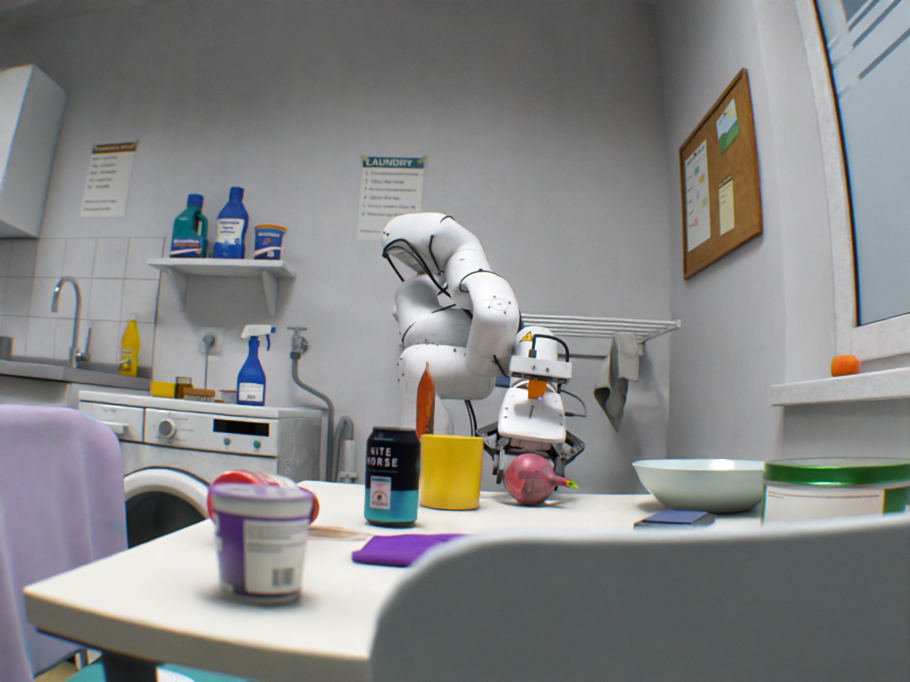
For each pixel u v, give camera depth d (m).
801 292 1.395
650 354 2.283
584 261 2.321
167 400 1.674
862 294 1.260
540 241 2.330
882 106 1.135
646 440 2.248
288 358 2.286
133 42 2.444
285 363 2.284
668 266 2.318
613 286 2.310
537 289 2.310
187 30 2.445
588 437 2.251
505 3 2.444
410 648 0.263
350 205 2.348
